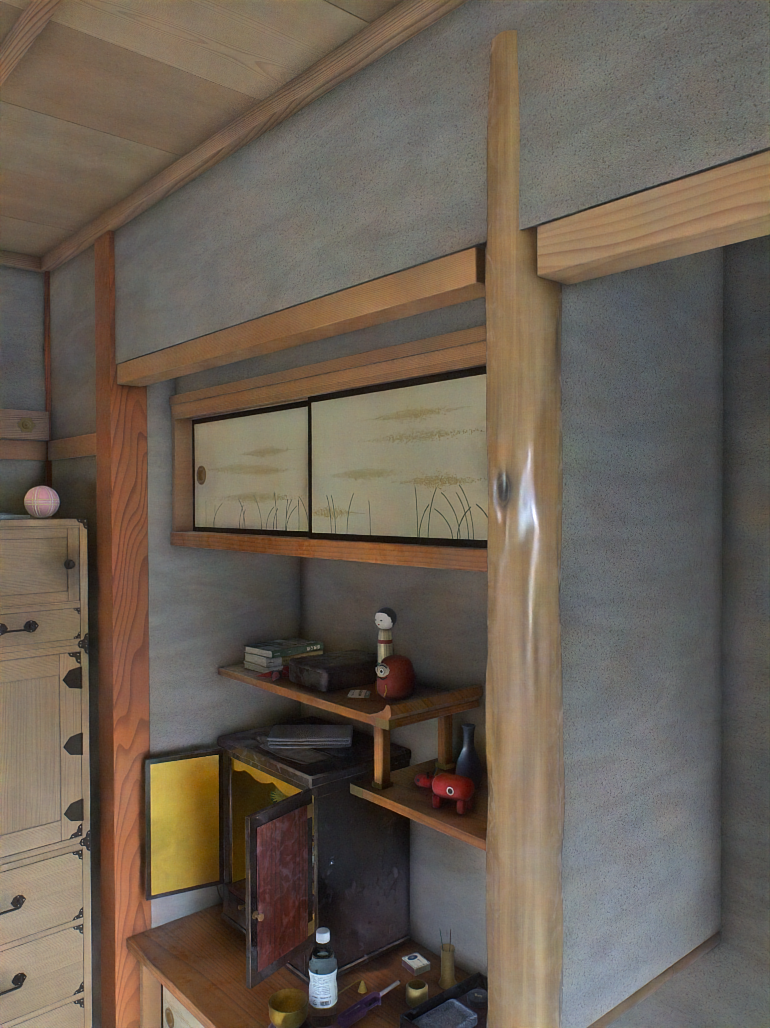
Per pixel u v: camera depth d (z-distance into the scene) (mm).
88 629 2353
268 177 1594
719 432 1510
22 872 2074
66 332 2457
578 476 1219
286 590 2551
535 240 1116
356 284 1391
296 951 1925
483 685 1991
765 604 1464
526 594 1119
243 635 2450
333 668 2081
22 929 2075
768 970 1469
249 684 2253
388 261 1324
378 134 1339
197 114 1605
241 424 2094
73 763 2157
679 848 1429
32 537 2085
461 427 1451
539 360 1117
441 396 1489
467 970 2045
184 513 2288
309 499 1810
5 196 2030
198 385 2189
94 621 2317
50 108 1579
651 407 1353
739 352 1494
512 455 1121
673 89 939
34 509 2173
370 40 1301
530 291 1115
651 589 1359
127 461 2203
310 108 1484
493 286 1144
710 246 970
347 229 1405
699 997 1571
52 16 1280
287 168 1543
